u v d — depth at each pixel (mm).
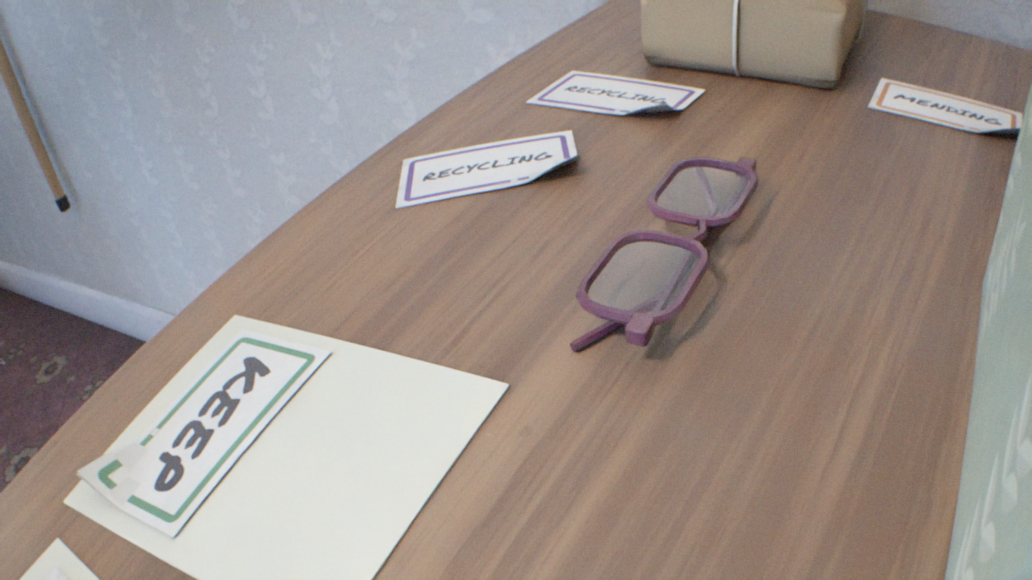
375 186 362
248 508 236
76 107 1116
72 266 1568
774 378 258
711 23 396
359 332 288
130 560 228
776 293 286
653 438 244
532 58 458
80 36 972
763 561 214
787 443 240
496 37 713
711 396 254
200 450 252
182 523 233
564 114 396
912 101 398
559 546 221
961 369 257
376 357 276
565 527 225
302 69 851
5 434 1455
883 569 210
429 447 246
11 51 1079
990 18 491
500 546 222
